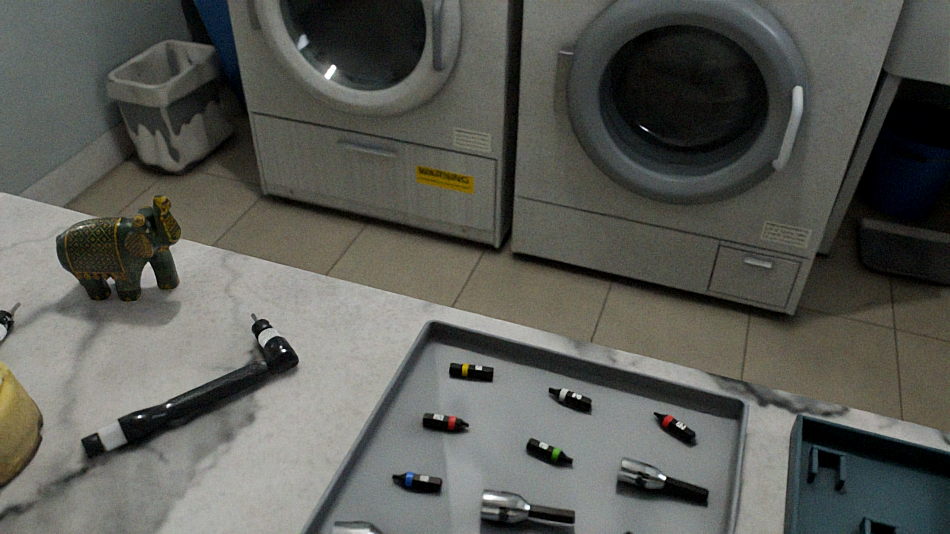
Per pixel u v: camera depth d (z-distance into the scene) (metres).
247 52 1.855
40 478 0.391
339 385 0.445
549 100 1.656
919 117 2.162
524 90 1.662
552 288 1.888
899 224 2.071
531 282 1.905
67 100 2.079
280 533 0.371
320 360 0.460
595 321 1.799
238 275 0.520
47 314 0.488
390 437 0.412
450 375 0.447
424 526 0.371
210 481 0.393
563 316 1.812
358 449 0.396
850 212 2.155
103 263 0.477
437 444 0.409
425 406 0.429
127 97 2.096
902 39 1.599
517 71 1.748
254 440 0.414
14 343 0.467
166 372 0.451
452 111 1.757
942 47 1.577
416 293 1.869
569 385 0.442
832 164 1.522
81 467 0.398
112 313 0.489
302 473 0.398
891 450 0.400
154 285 0.511
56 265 0.526
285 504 0.383
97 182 2.232
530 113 1.691
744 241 1.698
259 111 1.954
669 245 1.773
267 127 1.978
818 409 0.434
